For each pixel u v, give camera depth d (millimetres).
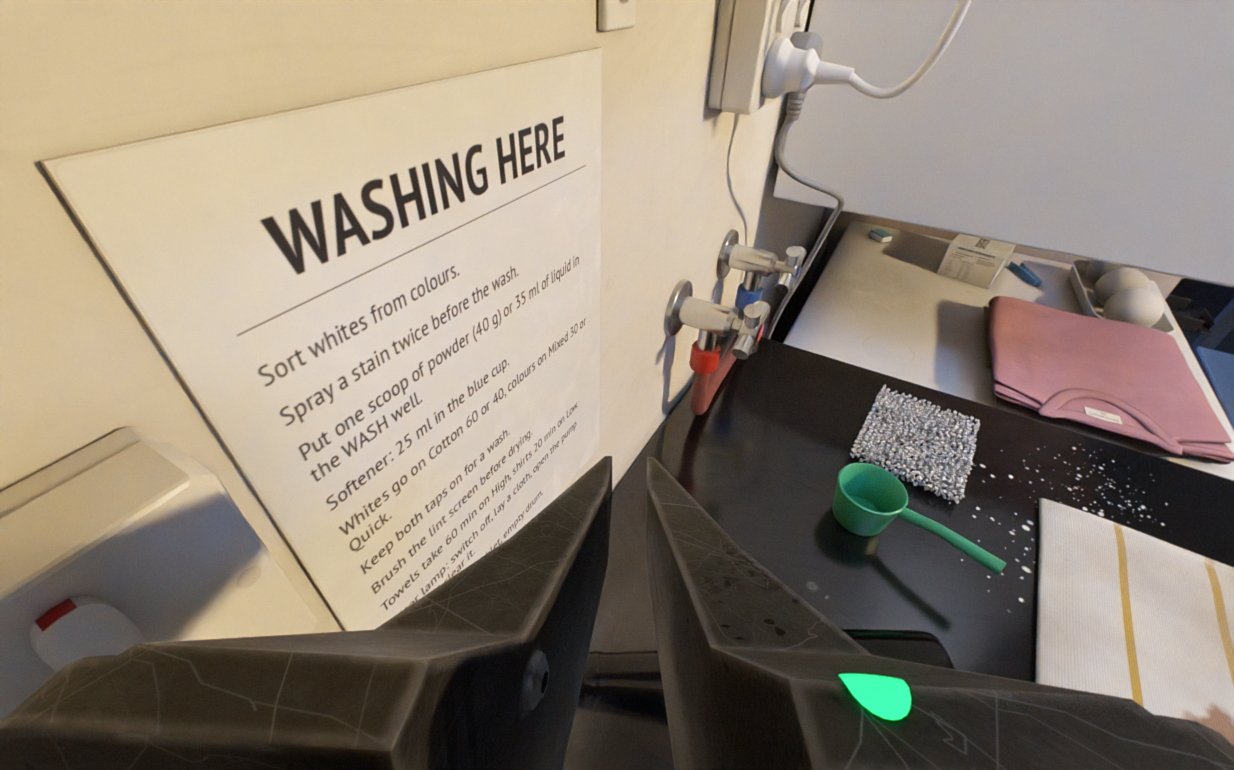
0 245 99
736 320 446
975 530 455
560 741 74
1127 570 420
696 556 71
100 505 106
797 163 578
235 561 127
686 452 521
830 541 444
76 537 100
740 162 499
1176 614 392
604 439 422
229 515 122
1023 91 454
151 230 117
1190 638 378
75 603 98
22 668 96
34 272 105
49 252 106
